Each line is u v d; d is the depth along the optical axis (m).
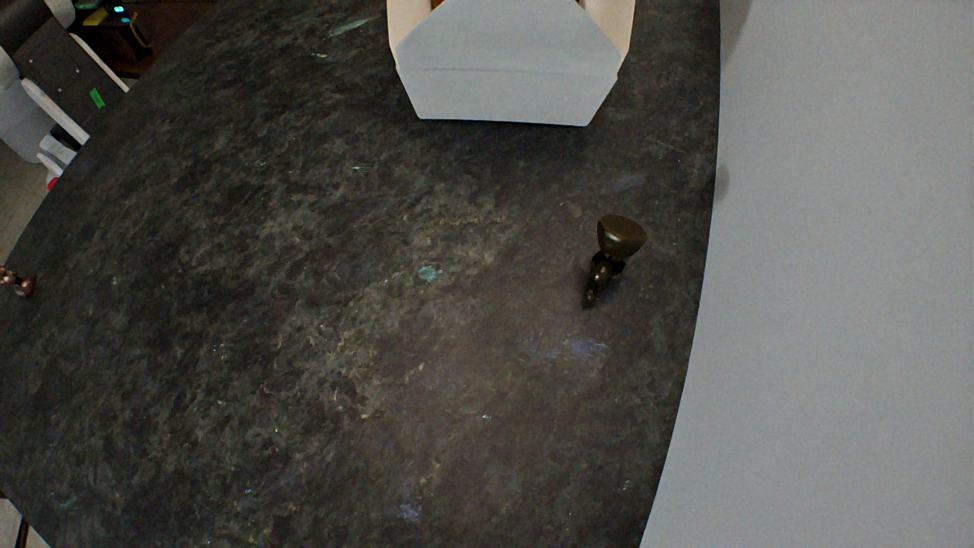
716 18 0.449
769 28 0.275
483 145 0.349
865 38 0.143
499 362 0.277
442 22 0.246
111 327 0.279
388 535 0.232
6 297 0.285
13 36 0.412
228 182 0.334
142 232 0.314
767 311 0.194
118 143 0.358
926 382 0.083
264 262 0.304
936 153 0.095
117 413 0.252
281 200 0.326
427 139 0.351
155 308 0.287
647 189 0.334
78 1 1.169
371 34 0.412
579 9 0.228
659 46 0.414
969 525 0.052
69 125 0.558
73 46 0.516
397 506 0.240
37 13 0.434
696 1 0.463
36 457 0.231
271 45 0.410
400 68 0.294
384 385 0.270
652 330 0.287
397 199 0.326
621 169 0.341
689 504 0.196
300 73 0.388
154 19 1.022
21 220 1.171
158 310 0.286
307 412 0.261
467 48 0.273
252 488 0.239
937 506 0.064
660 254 0.310
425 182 0.333
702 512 0.180
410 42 0.266
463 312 0.291
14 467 0.224
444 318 0.289
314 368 0.273
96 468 0.234
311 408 0.262
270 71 0.391
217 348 0.276
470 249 0.310
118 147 0.356
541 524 0.236
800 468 0.126
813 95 0.192
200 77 0.393
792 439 0.138
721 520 0.161
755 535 0.133
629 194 0.331
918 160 0.104
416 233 0.314
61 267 0.300
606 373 0.275
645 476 0.247
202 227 0.316
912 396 0.087
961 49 0.082
